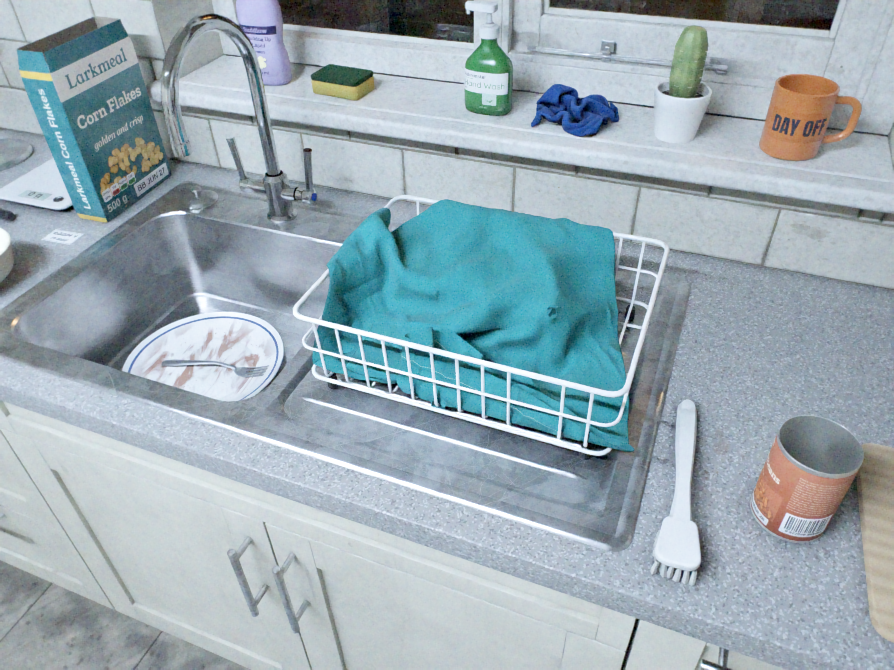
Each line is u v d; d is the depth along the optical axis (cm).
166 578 127.3
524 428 84.3
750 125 108.6
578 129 106.6
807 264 105.4
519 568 72.0
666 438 82.4
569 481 78.5
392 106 118.1
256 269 126.7
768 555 70.3
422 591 91.5
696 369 91.2
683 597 67.1
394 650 108.3
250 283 129.3
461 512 75.2
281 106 119.7
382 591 95.9
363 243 94.4
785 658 64.3
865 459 77.7
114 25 117.0
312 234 118.7
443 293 91.3
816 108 93.7
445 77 125.7
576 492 77.3
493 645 94.9
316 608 107.8
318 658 120.5
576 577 69.1
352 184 128.9
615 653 82.7
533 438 80.3
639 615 68.9
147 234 123.8
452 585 87.5
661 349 94.0
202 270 132.3
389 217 100.1
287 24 135.4
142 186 130.0
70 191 121.7
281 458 81.6
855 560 69.6
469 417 82.7
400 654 108.4
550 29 115.9
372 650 111.6
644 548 71.3
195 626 137.6
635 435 82.5
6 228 123.4
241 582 101.6
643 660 81.3
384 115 115.3
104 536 126.2
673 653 78.0
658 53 111.8
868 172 96.1
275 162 116.4
